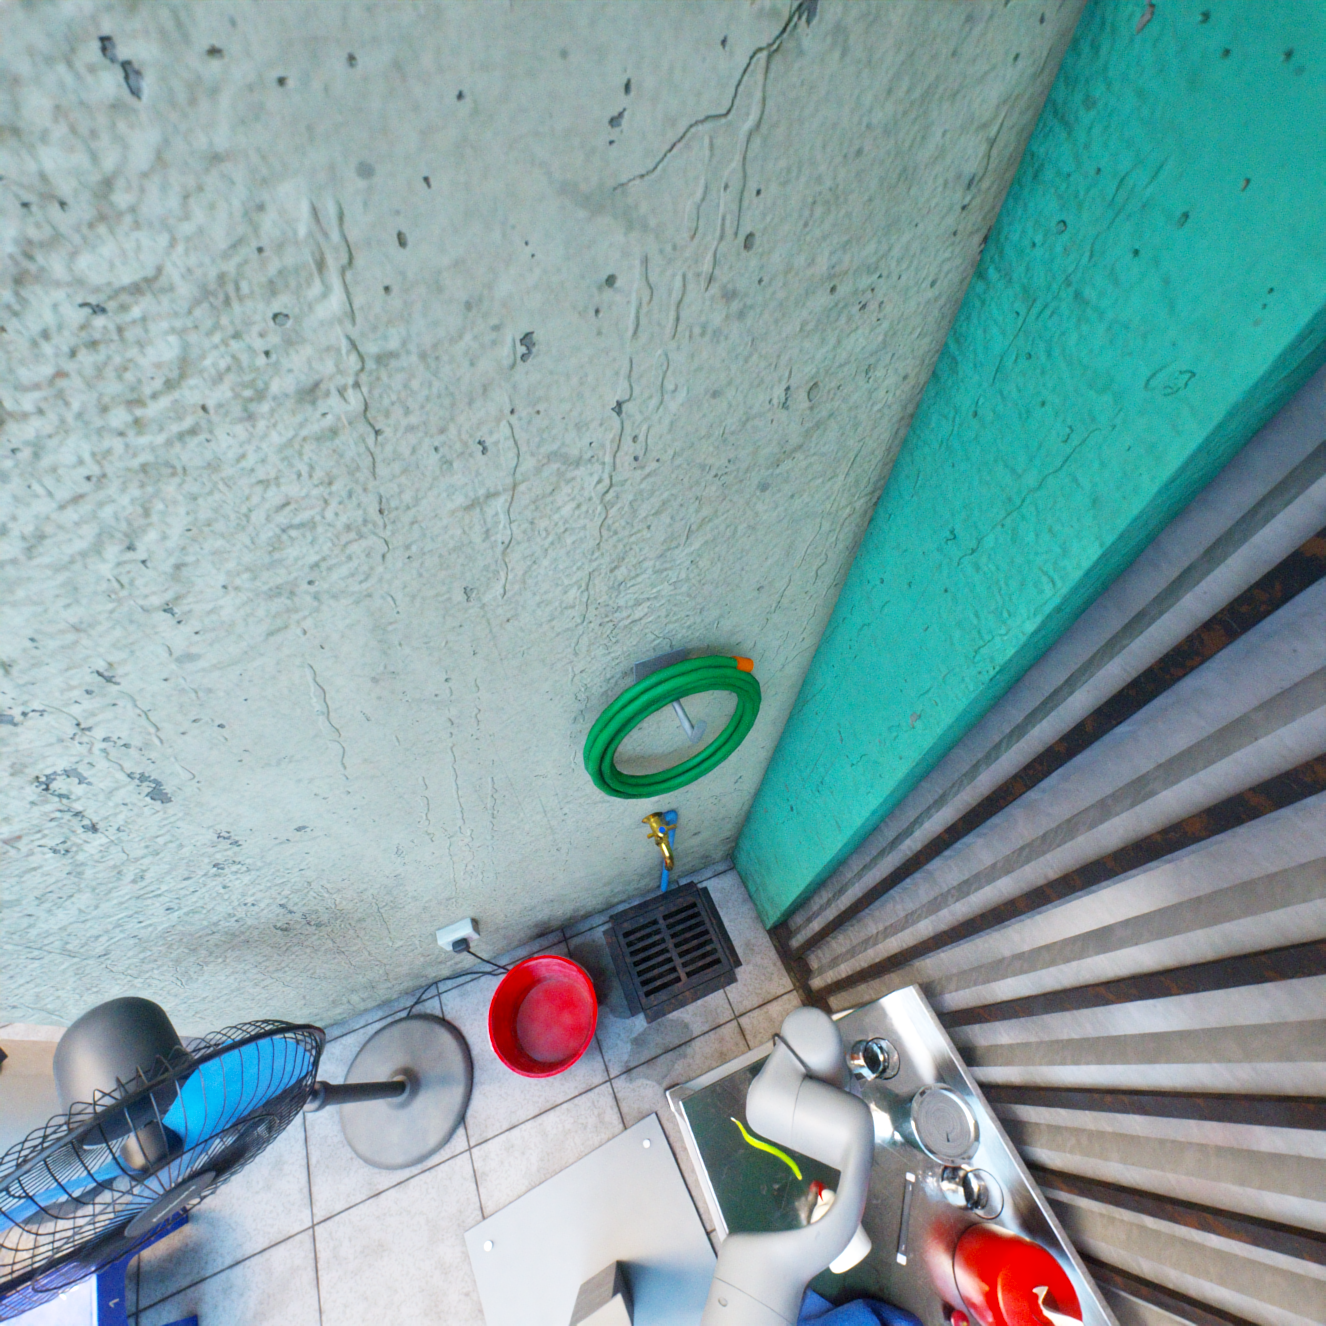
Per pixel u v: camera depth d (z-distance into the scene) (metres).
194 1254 1.478
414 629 0.627
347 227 0.351
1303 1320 0.622
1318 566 0.412
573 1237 1.495
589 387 0.489
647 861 1.676
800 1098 0.680
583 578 0.666
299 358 0.394
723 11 0.341
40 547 0.423
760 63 0.366
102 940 0.873
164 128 0.295
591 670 0.816
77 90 0.276
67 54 0.267
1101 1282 0.971
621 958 1.852
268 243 0.343
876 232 0.481
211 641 0.540
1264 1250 0.671
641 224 0.410
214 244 0.335
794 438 0.623
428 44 0.307
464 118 0.334
